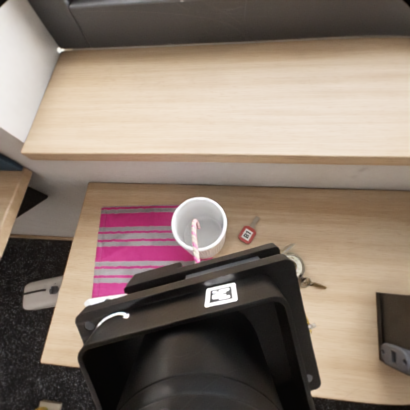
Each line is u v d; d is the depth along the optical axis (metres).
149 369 0.063
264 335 0.097
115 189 0.423
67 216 0.743
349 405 0.933
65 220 0.808
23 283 1.231
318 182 0.372
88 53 0.364
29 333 1.139
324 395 0.292
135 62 0.347
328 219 0.369
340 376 0.297
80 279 0.371
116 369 0.096
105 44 0.359
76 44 0.362
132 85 0.331
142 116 0.309
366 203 0.372
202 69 0.329
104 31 0.339
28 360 1.097
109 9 0.311
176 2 0.297
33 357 1.100
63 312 0.356
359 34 0.320
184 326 0.076
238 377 0.058
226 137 0.284
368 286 0.330
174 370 0.059
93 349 0.085
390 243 0.348
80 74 0.349
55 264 1.251
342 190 0.384
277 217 0.378
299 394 0.093
